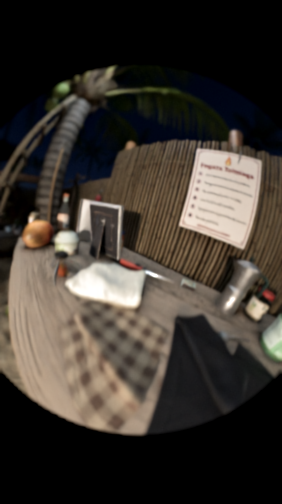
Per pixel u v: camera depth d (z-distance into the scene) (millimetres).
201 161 358
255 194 256
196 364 101
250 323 187
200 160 359
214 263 422
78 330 128
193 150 377
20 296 122
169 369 96
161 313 221
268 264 266
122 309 206
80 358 87
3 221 1455
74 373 64
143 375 86
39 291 161
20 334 68
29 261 228
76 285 210
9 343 231
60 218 463
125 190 657
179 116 841
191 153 389
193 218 437
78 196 1709
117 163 673
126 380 69
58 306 155
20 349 51
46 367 53
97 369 81
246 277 205
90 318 148
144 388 67
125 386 60
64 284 216
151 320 196
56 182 698
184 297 299
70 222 1803
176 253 525
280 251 227
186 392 58
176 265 532
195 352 119
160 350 130
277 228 225
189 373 87
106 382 67
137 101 831
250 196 272
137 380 77
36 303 133
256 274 185
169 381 77
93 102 420
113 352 110
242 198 295
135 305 204
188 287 350
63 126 435
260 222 274
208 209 392
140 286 246
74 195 1641
